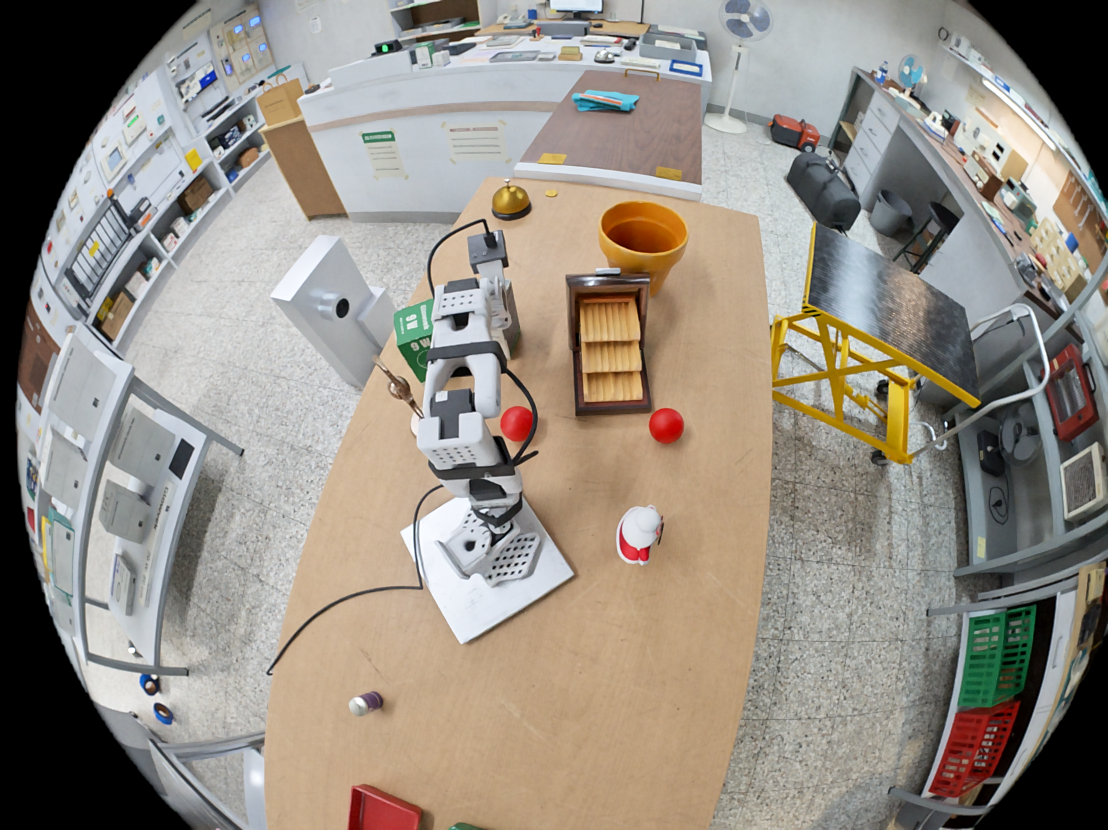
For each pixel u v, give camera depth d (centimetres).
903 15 120.5
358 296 139.3
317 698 39.4
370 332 148.9
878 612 119.1
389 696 40.7
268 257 204.8
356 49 246.2
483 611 44.7
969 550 116.1
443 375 32.2
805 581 126.6
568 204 79.0
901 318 99.1
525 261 71.3
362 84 126.2
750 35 189.2
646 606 46.7
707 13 197.4
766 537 50.1
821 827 80.1
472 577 46.4
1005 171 106.1
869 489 140.7
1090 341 55.1
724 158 242.0
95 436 67.6
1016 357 108.8
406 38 220.2
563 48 114.5
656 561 49.1
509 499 40.4
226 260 209.2
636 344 56.9
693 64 118.3
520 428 52.3
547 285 68.6
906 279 107.3
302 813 29.5
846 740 97.9
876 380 163.3
